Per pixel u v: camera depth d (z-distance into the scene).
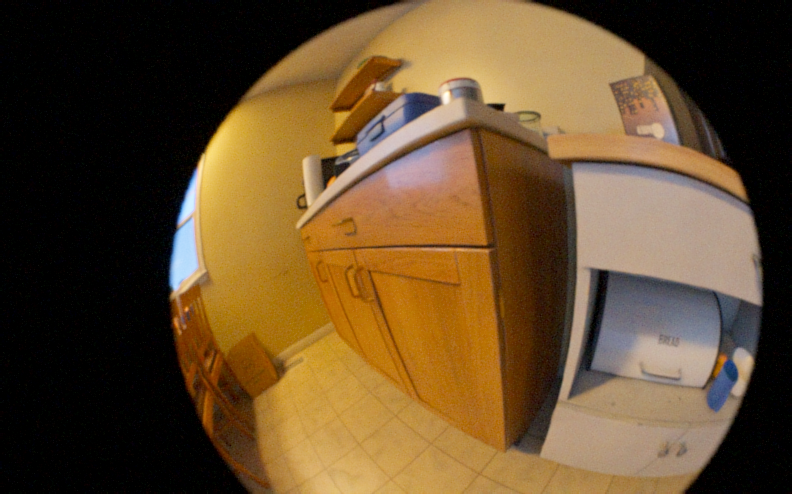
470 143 0.207
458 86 0.179
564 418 0.362
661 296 0.333
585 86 0.326
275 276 1.103
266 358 0.978
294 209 1.132
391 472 0.538
